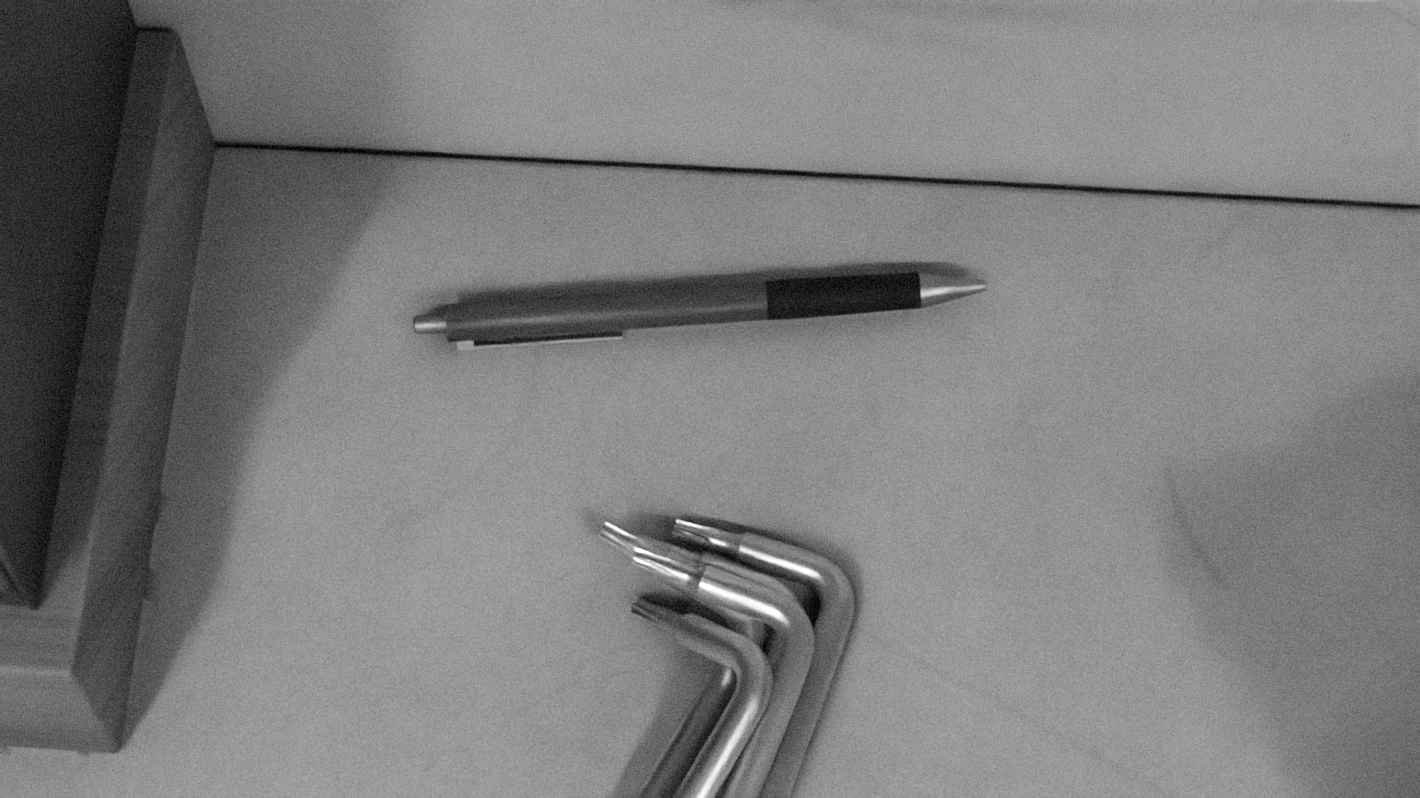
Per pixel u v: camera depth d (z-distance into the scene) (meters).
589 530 0.783
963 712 0.761
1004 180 0.825
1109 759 0.755
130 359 0.751
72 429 0.737
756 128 0.811
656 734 0.761
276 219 0.821
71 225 0.728
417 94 0.808
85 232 0.741
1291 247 0.810
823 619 0.764
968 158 0.817
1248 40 0.756
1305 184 0.815
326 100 0.814
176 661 0.771
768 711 0.745
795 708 0.754
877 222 0.816
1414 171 0.805
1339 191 0.817
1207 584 0.773
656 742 0.760
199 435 0.796
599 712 0.763
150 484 0.778
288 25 0.782
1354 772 0.752
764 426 0.793
